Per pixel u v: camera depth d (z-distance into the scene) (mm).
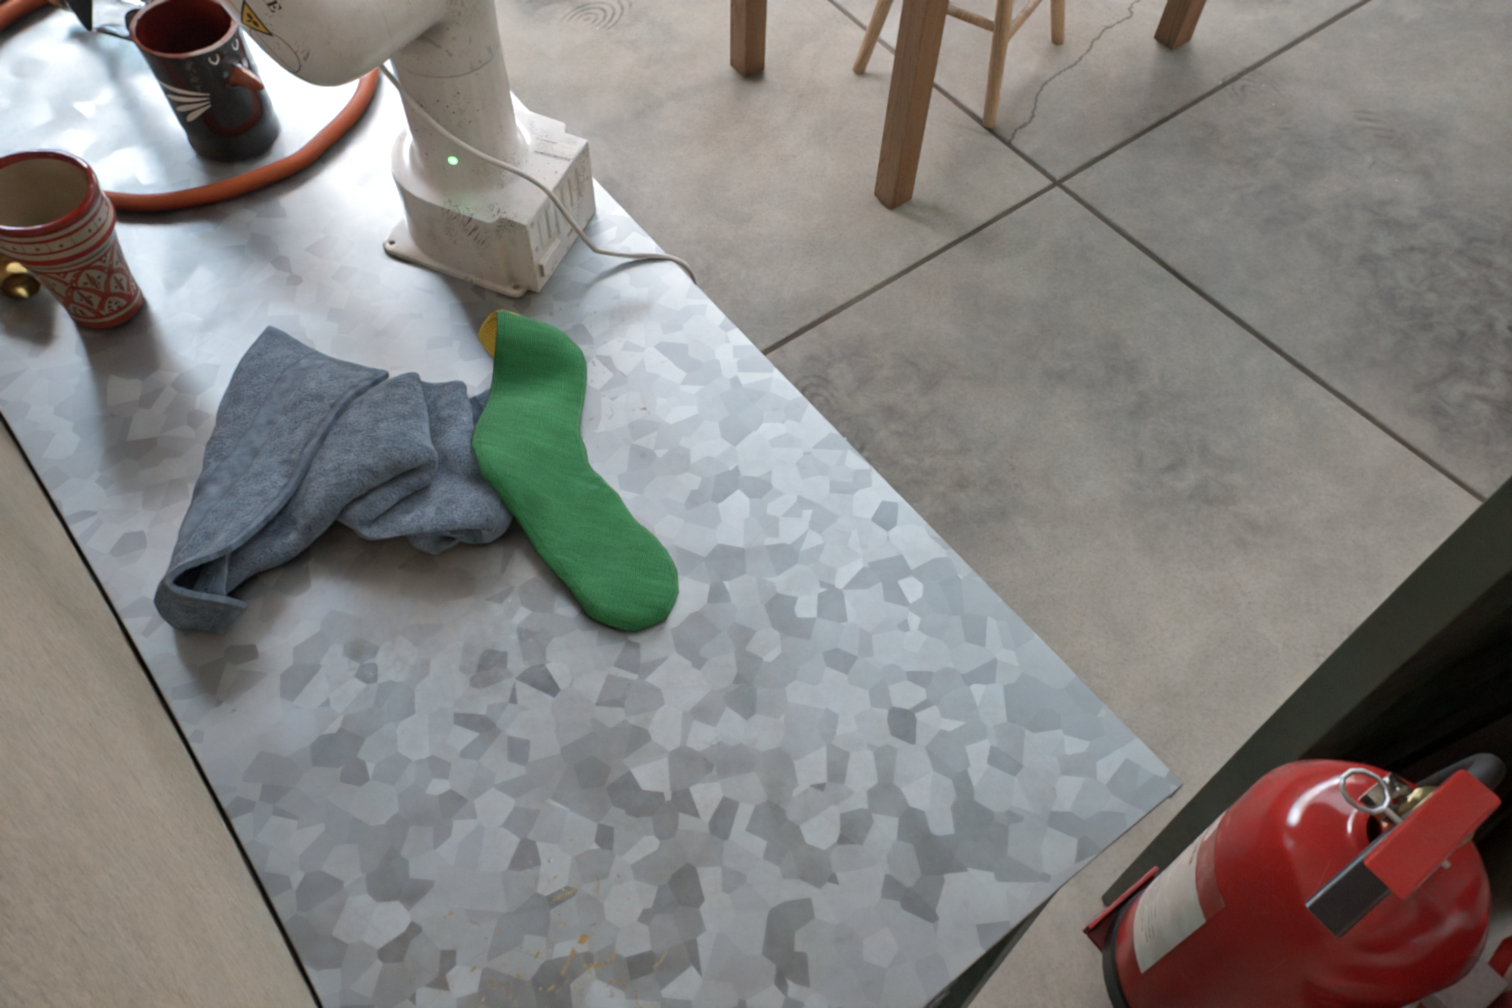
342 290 984
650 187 2379
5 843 359
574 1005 690
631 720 782
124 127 1080
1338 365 2147
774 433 912
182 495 874
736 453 901
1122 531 1952
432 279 993
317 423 870
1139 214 2351
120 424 907
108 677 669
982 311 2211
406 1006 690
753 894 723
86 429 904
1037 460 2027
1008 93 2544
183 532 836
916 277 2256
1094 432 2061
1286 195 2379
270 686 793
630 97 2524
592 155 2426
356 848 737
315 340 955
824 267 2269
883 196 2349
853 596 835
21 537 684
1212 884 863
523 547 853
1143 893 1055
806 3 2702
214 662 803
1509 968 870
